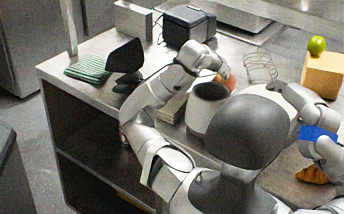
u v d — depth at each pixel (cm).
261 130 55.5
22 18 244.1
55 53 276.7
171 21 153.0
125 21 160.1
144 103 86.3
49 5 256.6
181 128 118.5
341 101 132.1
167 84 85.0
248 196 65.4
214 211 66.3
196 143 113.5
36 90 276.0
